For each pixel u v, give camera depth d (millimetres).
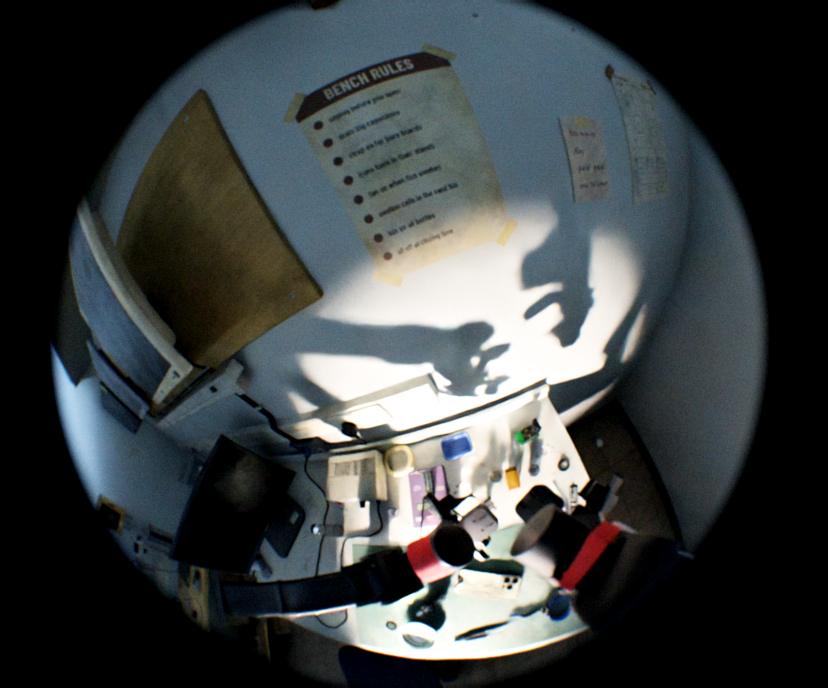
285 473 514
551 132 158
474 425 566
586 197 217
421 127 167
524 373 495
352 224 243
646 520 323
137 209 99
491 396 542
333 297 309
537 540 90
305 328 338
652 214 210
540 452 424
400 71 111
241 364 375
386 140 176
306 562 359
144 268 168
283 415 516
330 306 318
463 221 253
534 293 339
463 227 258
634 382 682
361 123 157
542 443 438
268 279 254
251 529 347
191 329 278
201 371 353
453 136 176
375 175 204
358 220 239
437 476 465
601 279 326
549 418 475
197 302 248
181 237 172
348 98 130
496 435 515
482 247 280
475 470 467
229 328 294
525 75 100
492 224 256
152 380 154
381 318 344
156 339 105
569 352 468
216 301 256
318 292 284
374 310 333
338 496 475
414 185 217
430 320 357
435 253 281
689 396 306
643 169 149
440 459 530
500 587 207
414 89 130
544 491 161
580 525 88
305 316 323
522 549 96
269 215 205
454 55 91
